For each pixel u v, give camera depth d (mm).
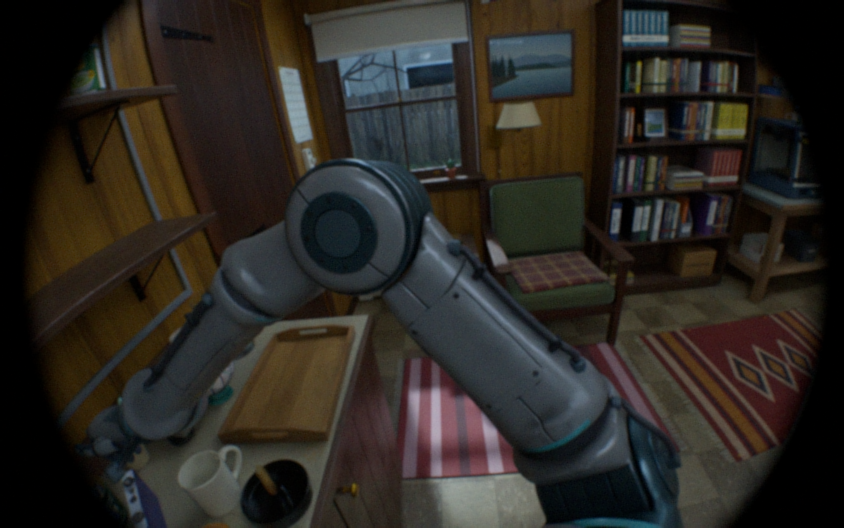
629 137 2058
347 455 783
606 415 237
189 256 1053
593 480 240
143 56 865
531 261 2255
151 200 893
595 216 2434
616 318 2010
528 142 2362
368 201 211
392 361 2214
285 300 267
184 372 310
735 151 2053
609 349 2065
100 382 693
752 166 2242
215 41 1228
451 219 2625
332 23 2020
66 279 587
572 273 2059
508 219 2281
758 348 1853
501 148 2384
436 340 241
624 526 194
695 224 2400
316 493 591
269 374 879
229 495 557
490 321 231
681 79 1886
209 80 1195
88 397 653
